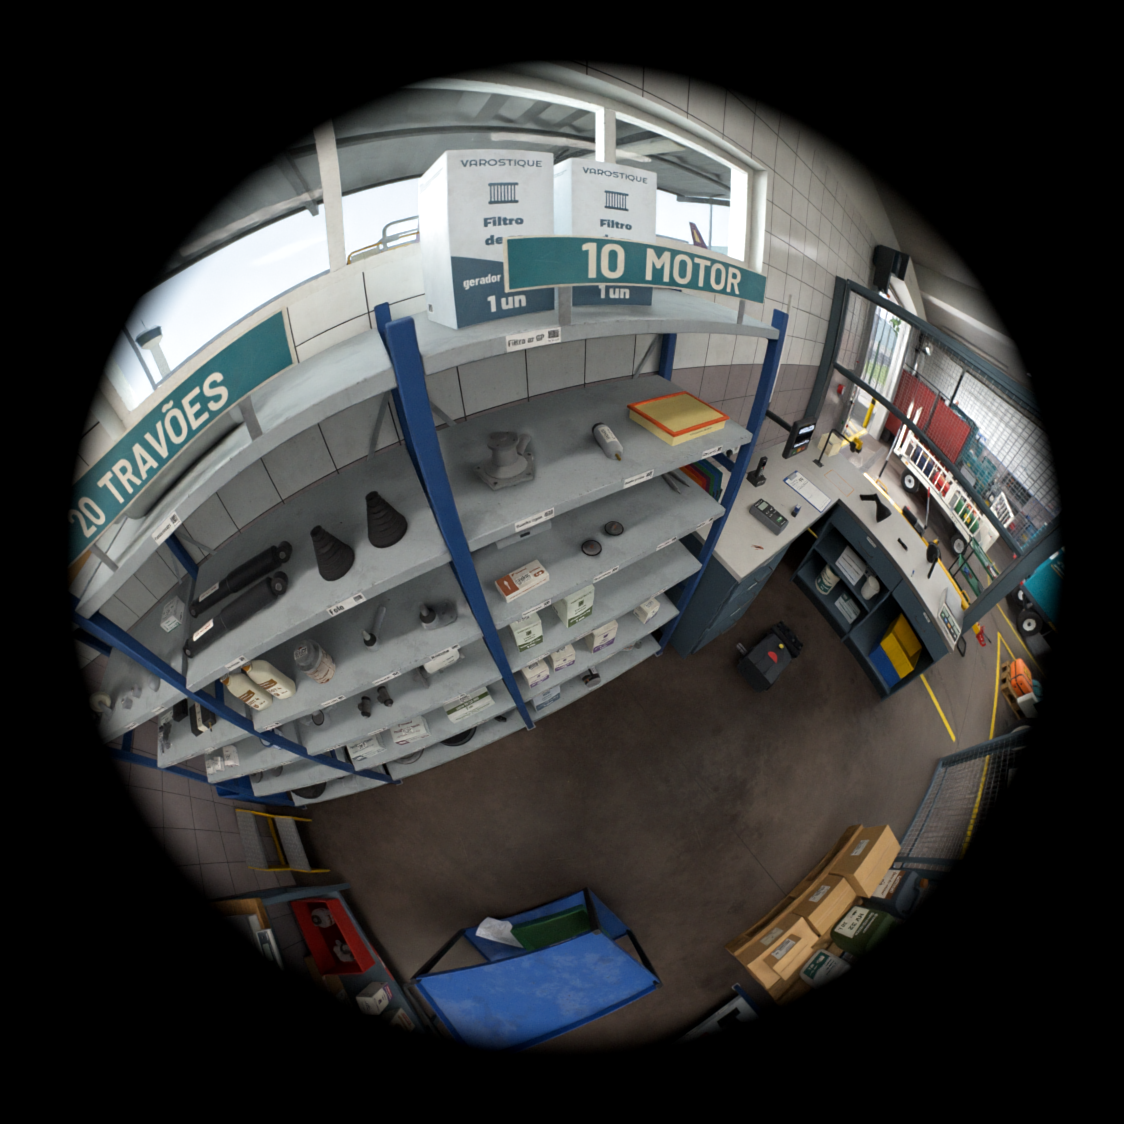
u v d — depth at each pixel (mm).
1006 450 2780
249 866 600
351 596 577
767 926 730
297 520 708
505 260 316
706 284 462
